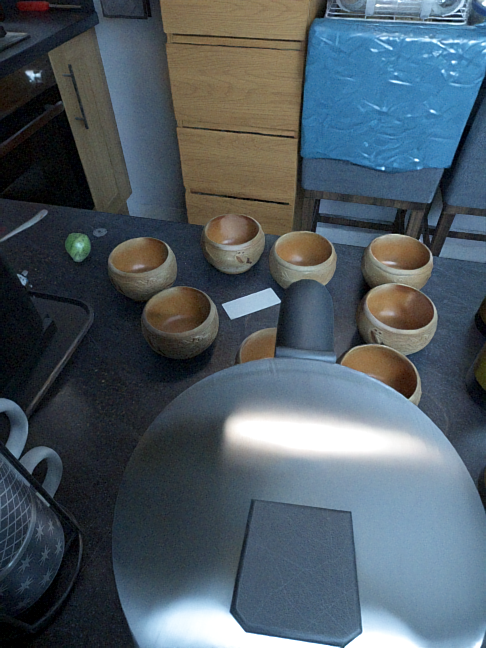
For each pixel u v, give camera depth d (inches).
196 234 26.25
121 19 64.06
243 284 23.17
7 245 25.72
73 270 24.11
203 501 5.87
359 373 7.53
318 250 23.28
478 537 5.68
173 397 18.41
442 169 49.52
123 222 27.19
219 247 22.01
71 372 19.36
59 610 13.26
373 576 5.24
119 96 72.66
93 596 13.50
